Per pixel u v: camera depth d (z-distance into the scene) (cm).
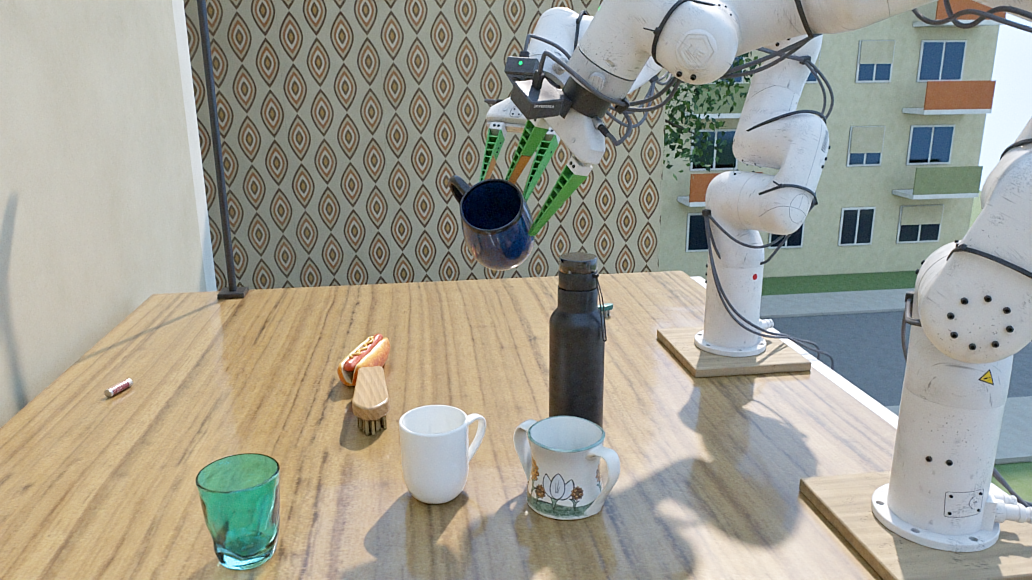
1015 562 76.4
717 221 129.7
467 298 172.9
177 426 111.9
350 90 410.4
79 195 153.4
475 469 99.0
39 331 134.8
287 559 81.1
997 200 65.1
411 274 441.5
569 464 85.9
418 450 87.7
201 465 100.7
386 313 162.9
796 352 133.5
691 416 113.2
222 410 117.0
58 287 142.7
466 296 174.4
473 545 83.1
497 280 187.3
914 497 80.5
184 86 228.5
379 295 176.0
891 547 79.1
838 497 88.5
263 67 401.9
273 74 403.4
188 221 226.8
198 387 125.7
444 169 427.9
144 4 196.4
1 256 123.4
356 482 96.1
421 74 412.8
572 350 96.1
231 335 150.4
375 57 407.5
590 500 87.8
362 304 169.4
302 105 409.4
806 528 85.4
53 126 143.4
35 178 135.7
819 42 124.2
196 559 81.2
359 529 86.3
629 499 91.6
